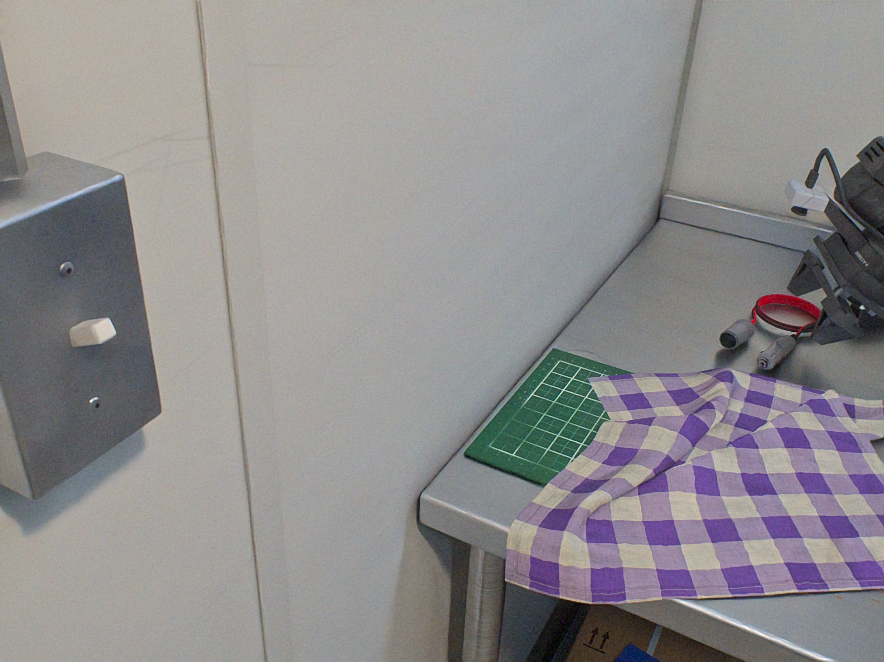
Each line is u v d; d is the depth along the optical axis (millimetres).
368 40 536
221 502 537
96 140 377
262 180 484
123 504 458
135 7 375
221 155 445
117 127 385
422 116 622
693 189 1325
